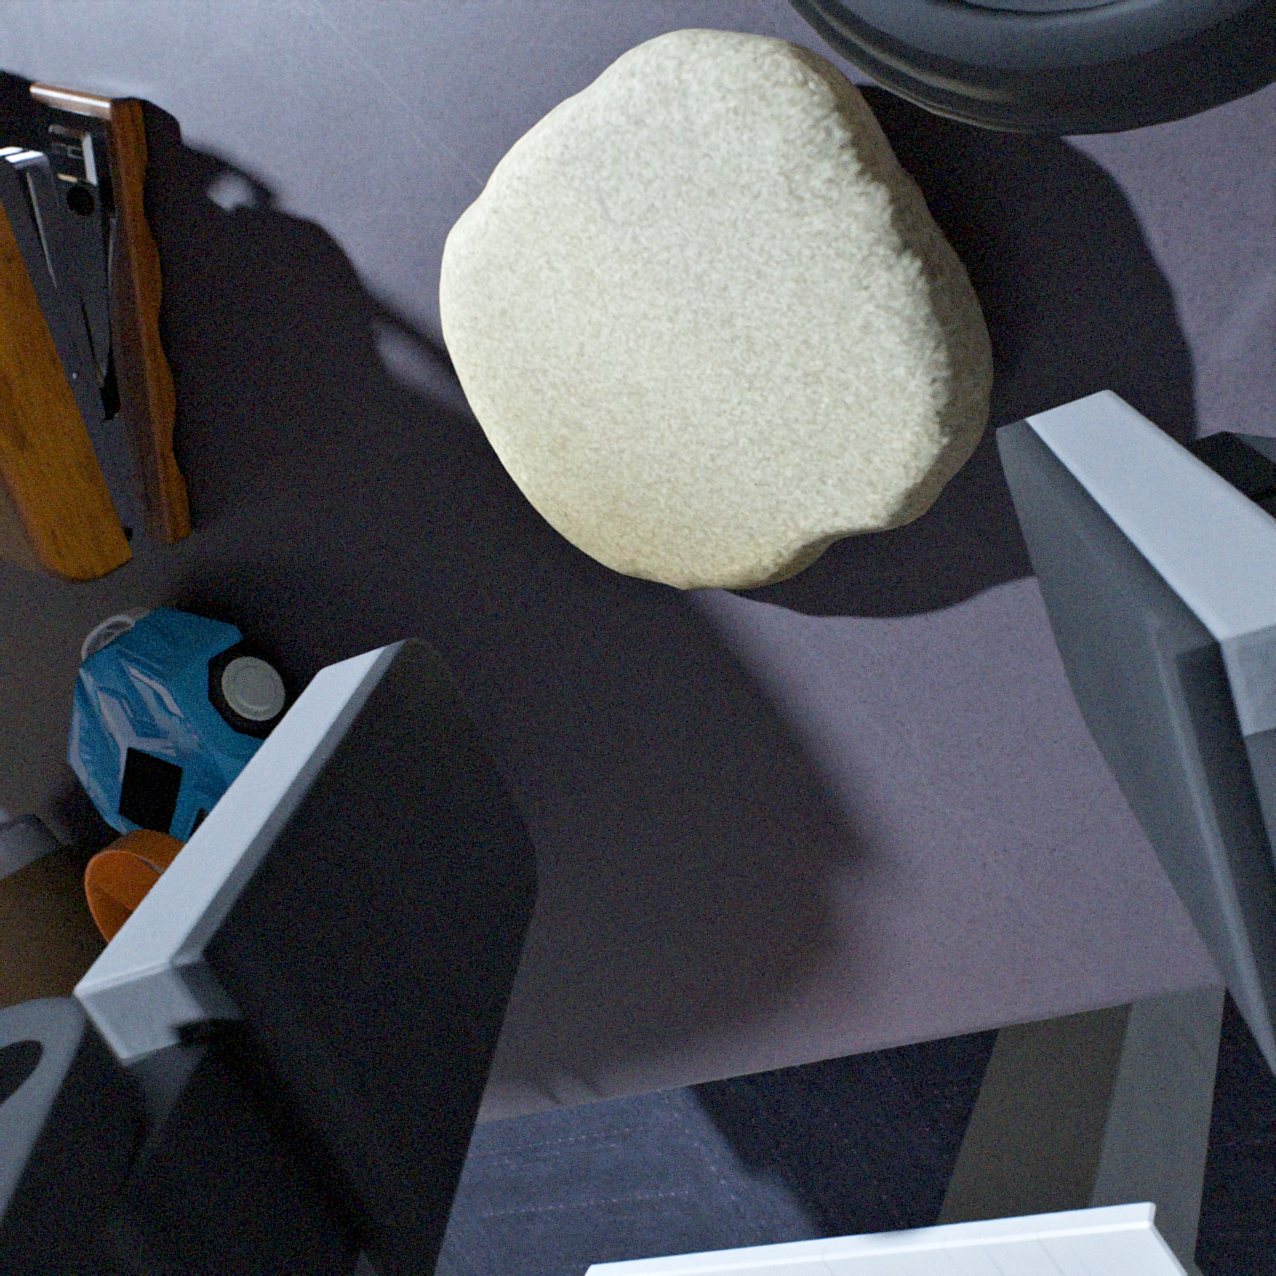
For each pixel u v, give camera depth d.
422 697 0.081
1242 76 0.092
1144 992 0.249
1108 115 0.097
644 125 0.181
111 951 0.055
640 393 0.210
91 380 0.285
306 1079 0.056
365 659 0.081
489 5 0.221
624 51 0.214
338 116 0.246
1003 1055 0.810
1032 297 0.201
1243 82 0.093
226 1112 0.052
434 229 0.247
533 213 0.200
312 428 0.286
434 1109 0.065
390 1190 0.059
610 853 0.303
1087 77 0.089
